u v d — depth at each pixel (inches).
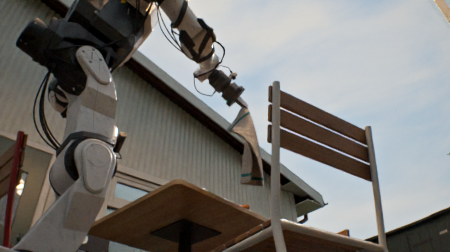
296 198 235.71
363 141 44.63
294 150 36.85
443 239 112.84
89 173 33.76
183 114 199.17
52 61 40.61
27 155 130.30
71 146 35.22
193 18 49.67
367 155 43.92
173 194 51.33
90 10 45.18
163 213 56.72
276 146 34.42
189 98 190.41
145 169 163.48
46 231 30.11
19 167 43.70
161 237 64.85
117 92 175.94
